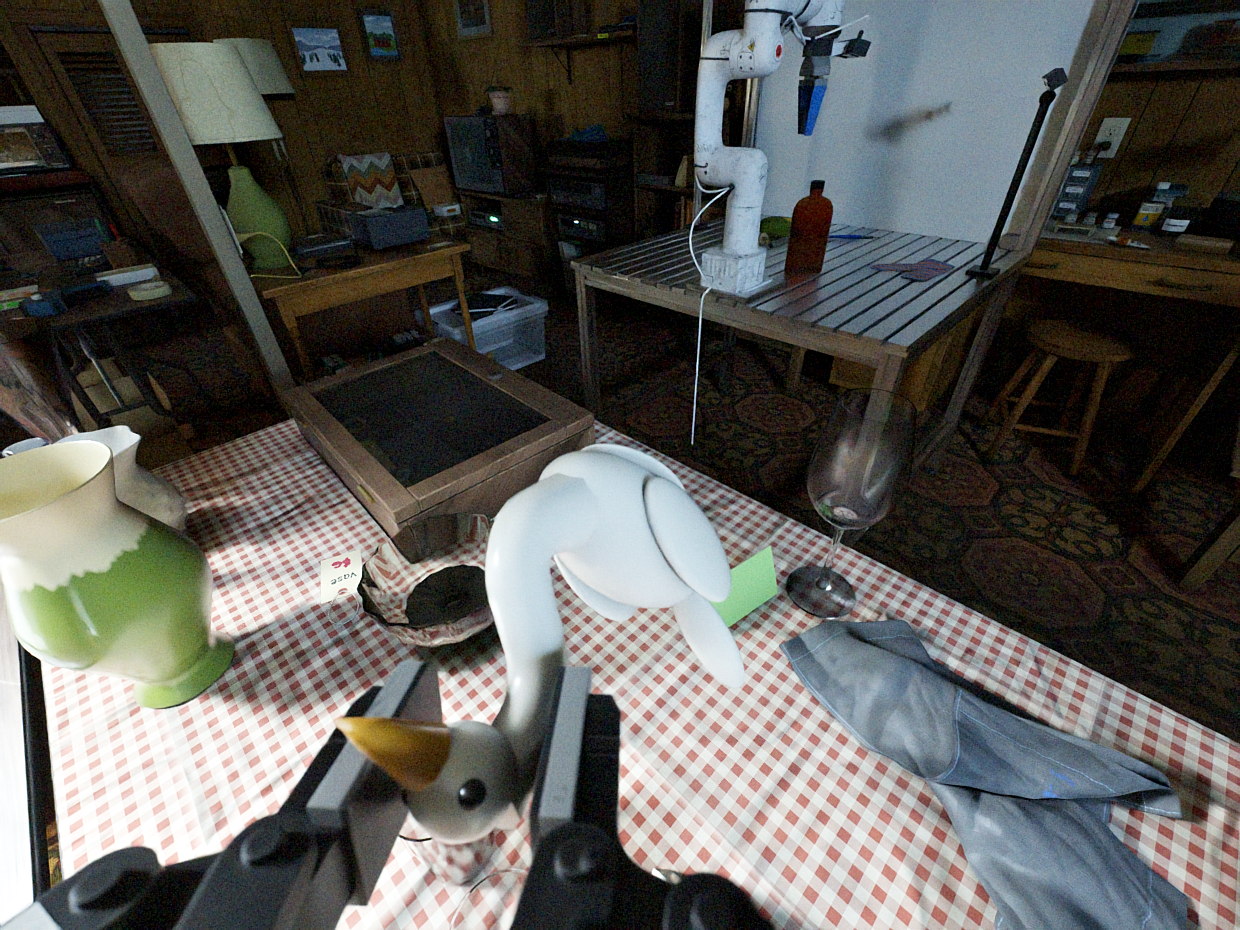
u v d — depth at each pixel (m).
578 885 0.069
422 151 4.158
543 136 3.589
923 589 0.553
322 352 2.241
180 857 0.380
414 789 0.091
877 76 1.546
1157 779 0.381
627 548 0.145
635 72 2.891
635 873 0.076
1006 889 0.334
